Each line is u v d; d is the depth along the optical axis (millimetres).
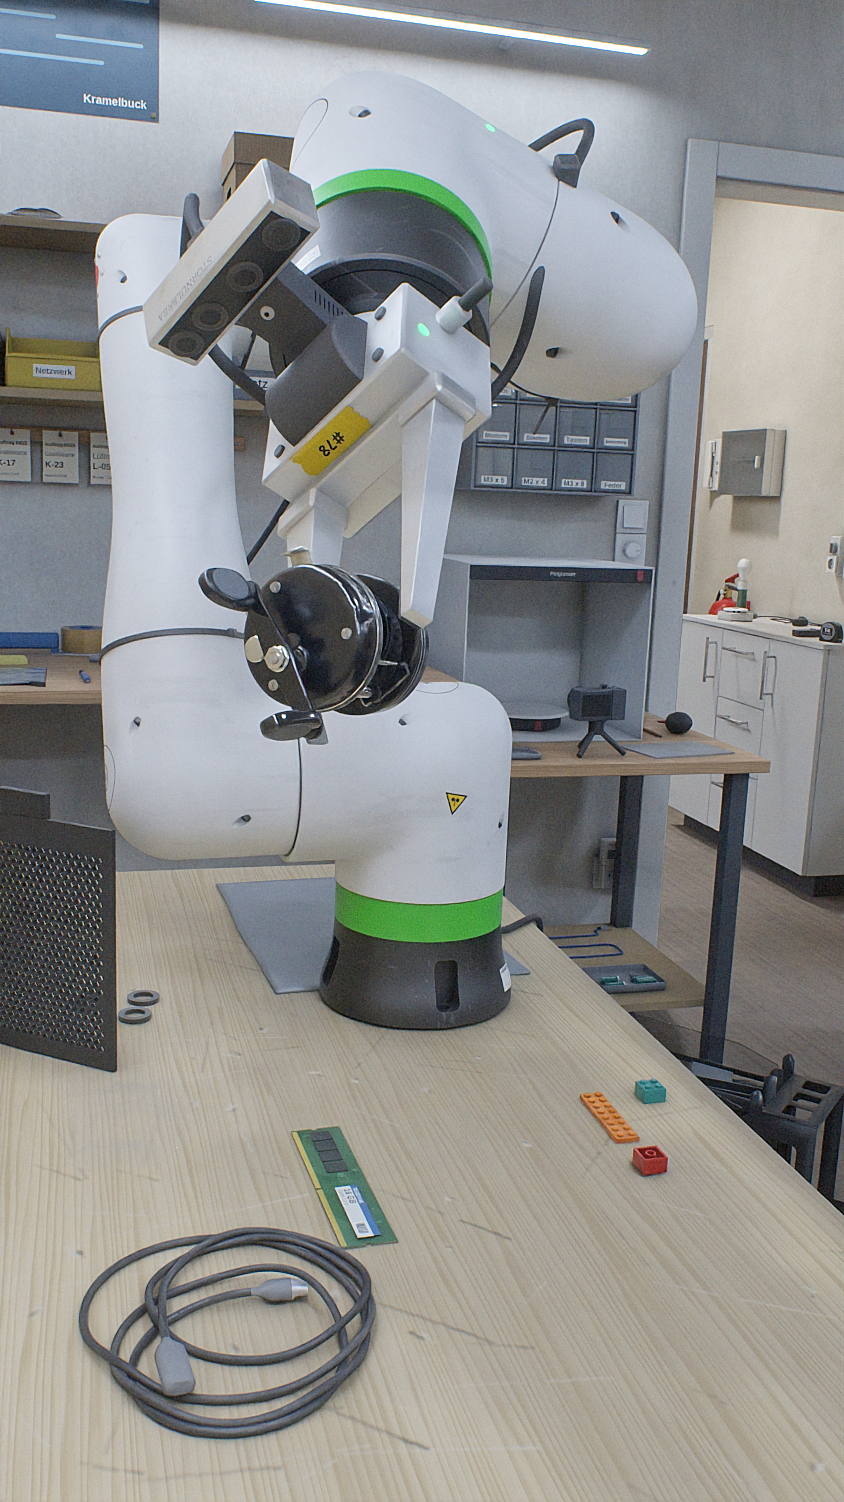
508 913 1266
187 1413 554
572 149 2966
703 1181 775
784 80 3065
